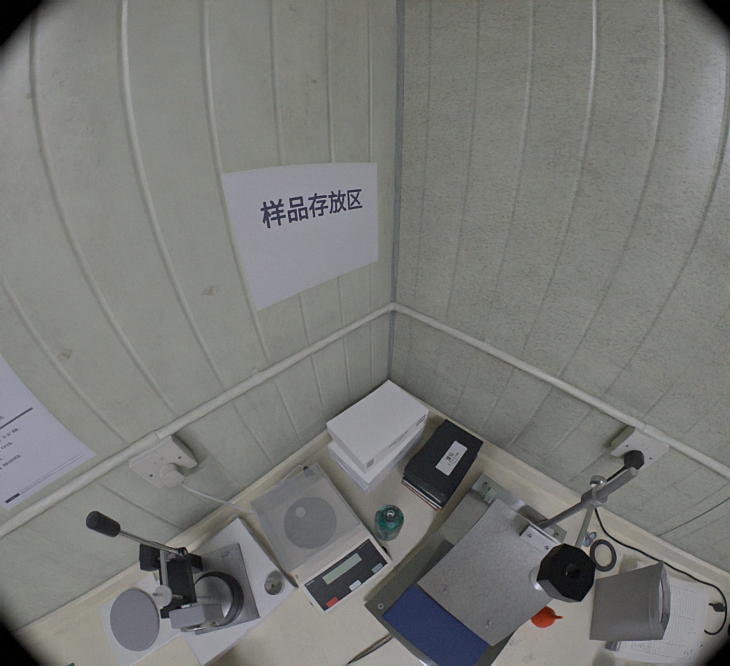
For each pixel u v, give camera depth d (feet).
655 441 0.933
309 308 1.541
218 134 0.745
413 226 1.710
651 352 0.923
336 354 1.937
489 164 1.152
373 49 0.959
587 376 1.254
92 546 0.775
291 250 1.264
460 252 1.553
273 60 0.708
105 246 0.622
